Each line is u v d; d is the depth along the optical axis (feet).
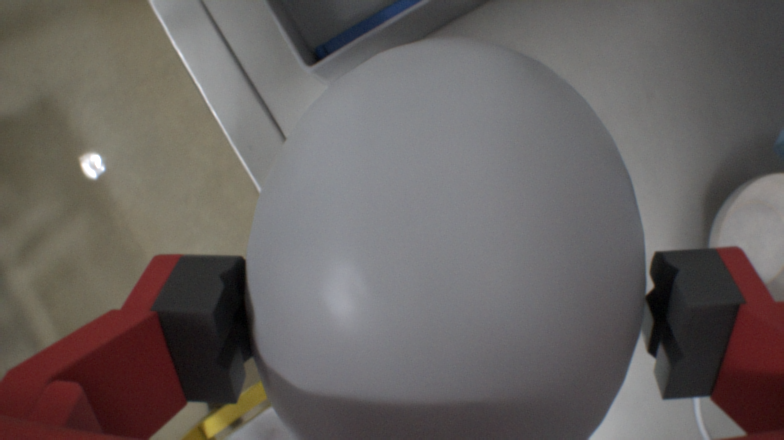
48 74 4.255
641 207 1.381
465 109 0.269
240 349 0.335
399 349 0.247
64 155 4.268
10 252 4.361
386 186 0.258
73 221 4.285
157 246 4.226
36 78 4.267
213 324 0.288
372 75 0.300
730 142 1.351
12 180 4.328
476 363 0.245
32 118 4.285
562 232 0.255
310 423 0.276
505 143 0.262
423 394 0.248
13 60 4.284
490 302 0.244
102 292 4.289
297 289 0.268
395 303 0.247
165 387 0.298
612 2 1.362
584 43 1.374
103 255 4.273
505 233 0.249
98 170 4.245
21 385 0.233
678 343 0.277
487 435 0.252
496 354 0.245
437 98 0.274
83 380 0.254
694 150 1.361
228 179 4.152
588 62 1.376
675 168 1.368
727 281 0.279
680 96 1.358
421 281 0.246
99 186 4.250
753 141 1.345
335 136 0.282
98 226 4.265
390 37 1.256
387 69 0.298
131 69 4.184
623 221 0.279
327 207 0.267
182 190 4.187
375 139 0.270
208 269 0.315
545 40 1.382
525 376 0.248
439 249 0.247
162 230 4.216
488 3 1.390
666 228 1.377
